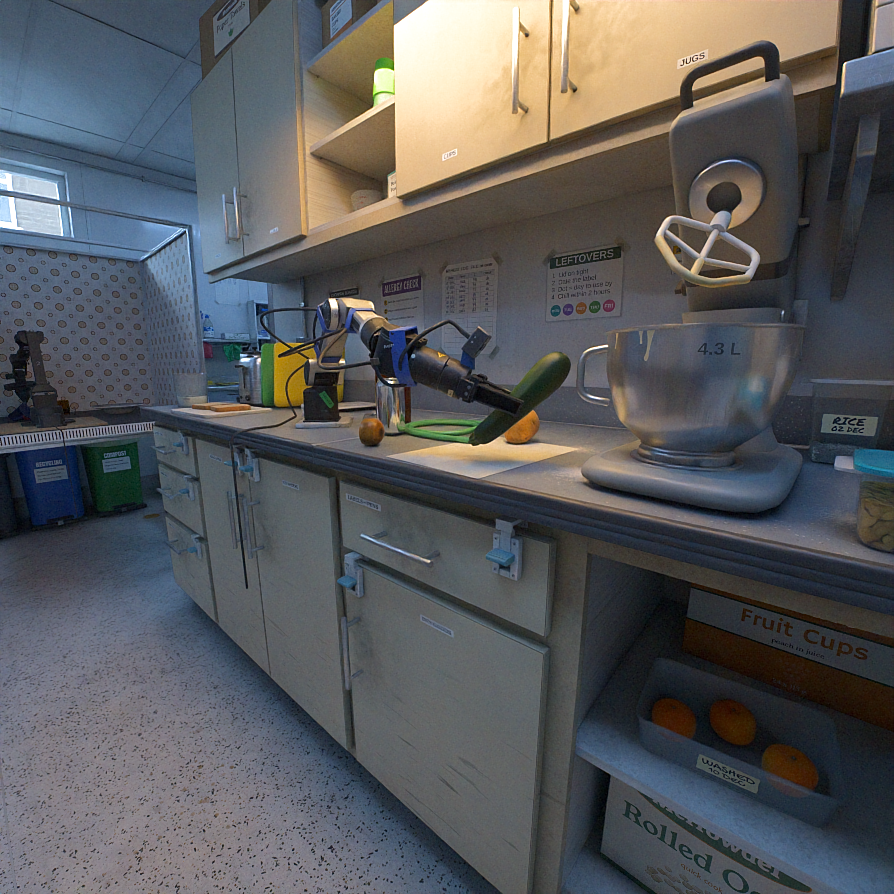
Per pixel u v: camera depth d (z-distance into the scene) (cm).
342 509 85.4
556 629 58.4
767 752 55.0
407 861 88.6
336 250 143.8
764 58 44.5
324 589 95.2
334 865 87.7
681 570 46.4
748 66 53.7
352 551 88.7
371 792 104.2
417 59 88.7
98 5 169.3
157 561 230.4
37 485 268.5
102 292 266.6
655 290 95.9
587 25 65.8
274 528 107.2
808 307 78.5
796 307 76.8
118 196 312.6
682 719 60.4
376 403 93.9
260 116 131.7
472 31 79.2
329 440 89.3
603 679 73.2
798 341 42.7
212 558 142.8
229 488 123.0
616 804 74.4
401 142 95.2
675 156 52.9
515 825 66.7
